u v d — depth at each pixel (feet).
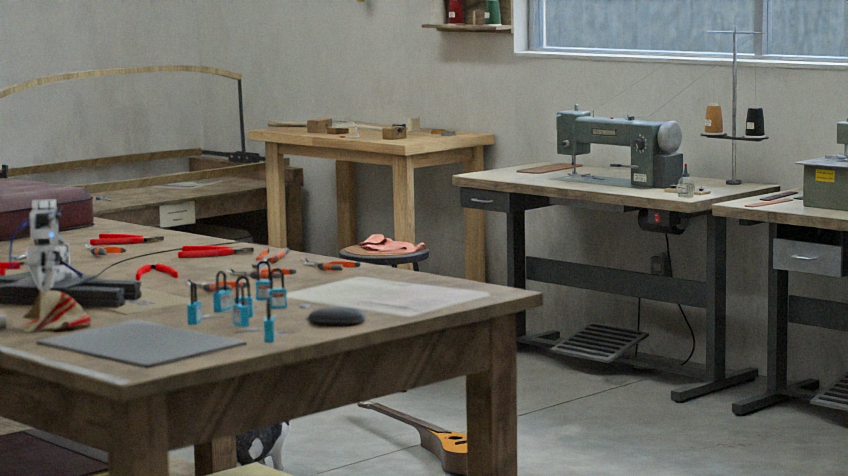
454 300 13.510
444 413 21.050
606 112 23.860
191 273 14.894
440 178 26.358
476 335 13.513
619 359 22.771
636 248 23.792
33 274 12.870
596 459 19.044
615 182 22.381
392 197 27.181
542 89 24.645
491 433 13.745
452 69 25.875
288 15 28.405
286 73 28.632
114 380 11.205
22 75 27.900
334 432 20.329
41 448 17.533
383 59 26.919
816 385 21.623
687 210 20.644
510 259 23.927
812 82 21.445
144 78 29.515
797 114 21.661
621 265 24.023
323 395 12.483
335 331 12.521
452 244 26.358
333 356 12.510
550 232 24.891
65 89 28.474
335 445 19.797
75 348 12.083
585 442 19.701
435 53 26.087
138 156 29.360
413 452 19.457
